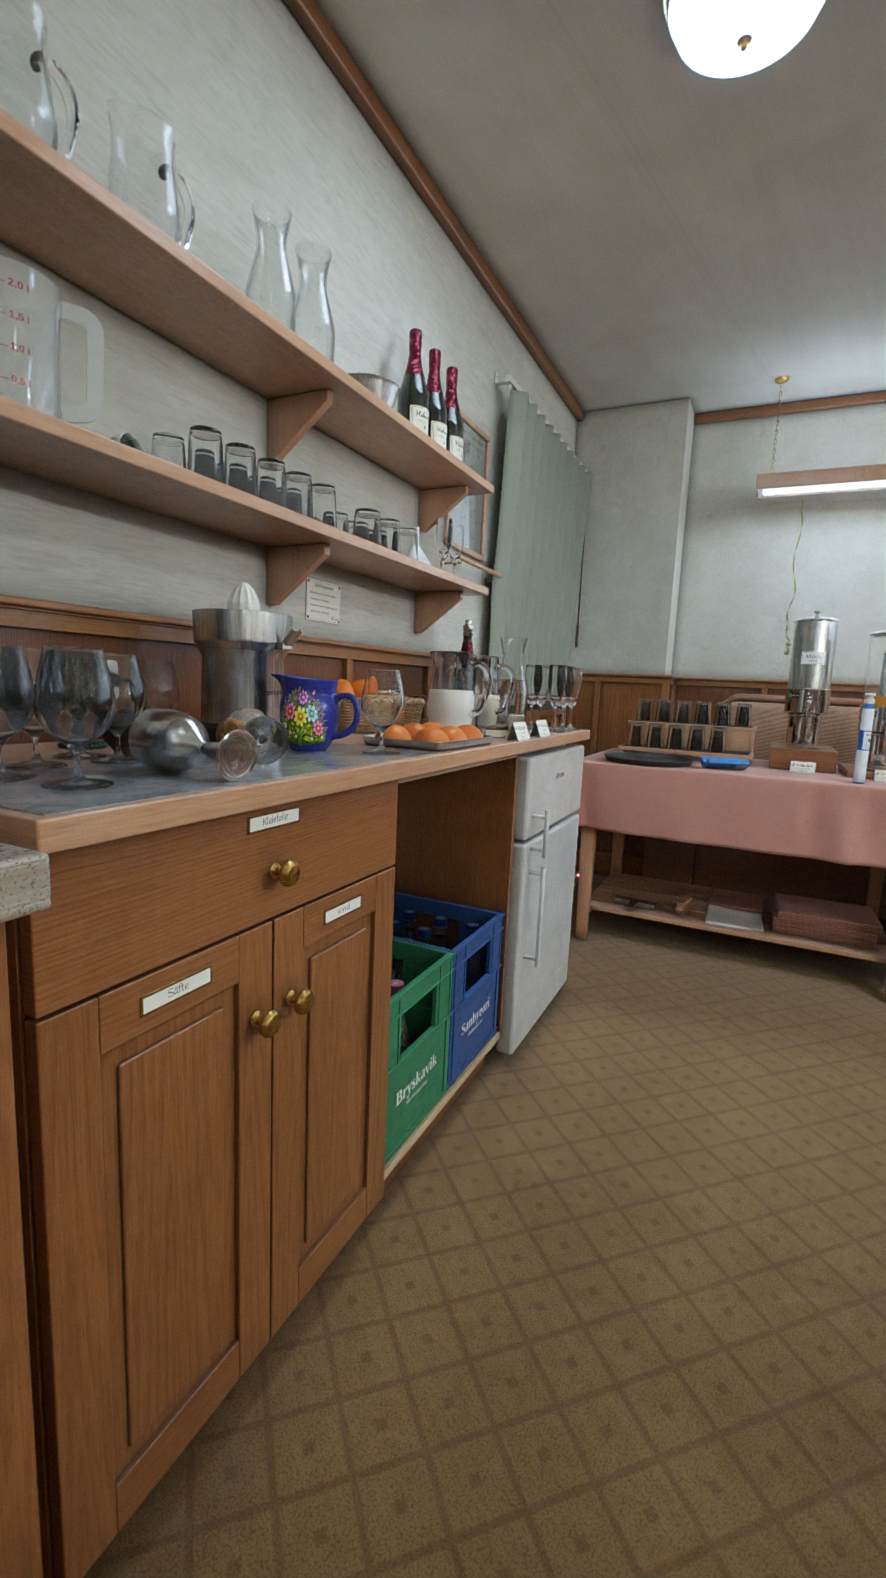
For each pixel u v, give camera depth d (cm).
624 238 219.0
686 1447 91.6
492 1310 110.7
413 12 147.9
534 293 252.0
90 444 91.6
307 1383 97.8
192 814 68.0
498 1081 175.6
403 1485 85.8
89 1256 64.6
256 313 116.3
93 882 60.8
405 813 183.0
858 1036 207.7
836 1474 89.0
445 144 184.0
